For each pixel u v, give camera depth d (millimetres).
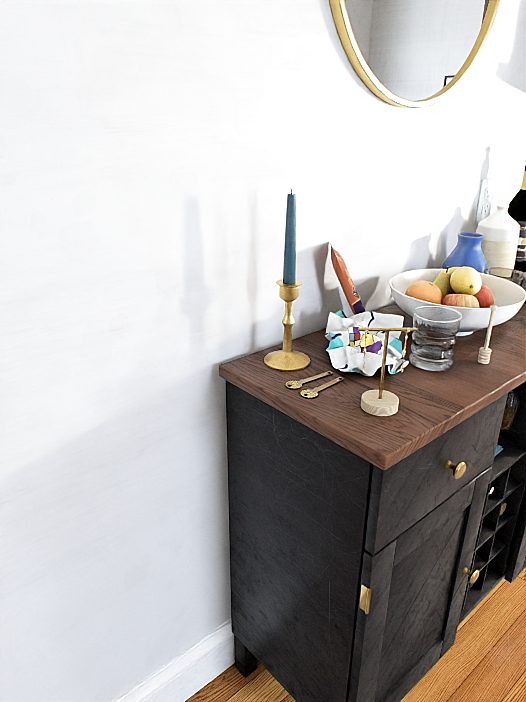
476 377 950
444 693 1278
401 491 828
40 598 916
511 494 1343
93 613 1005
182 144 825
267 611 1127
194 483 1073
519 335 1127
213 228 911
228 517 1175
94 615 1008
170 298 898
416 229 1298
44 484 853
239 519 1113
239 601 1212
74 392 836
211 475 1098
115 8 702
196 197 870
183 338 942
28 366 775
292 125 952
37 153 695
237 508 1108
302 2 886
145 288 861
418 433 786
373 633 929
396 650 1045
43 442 829
